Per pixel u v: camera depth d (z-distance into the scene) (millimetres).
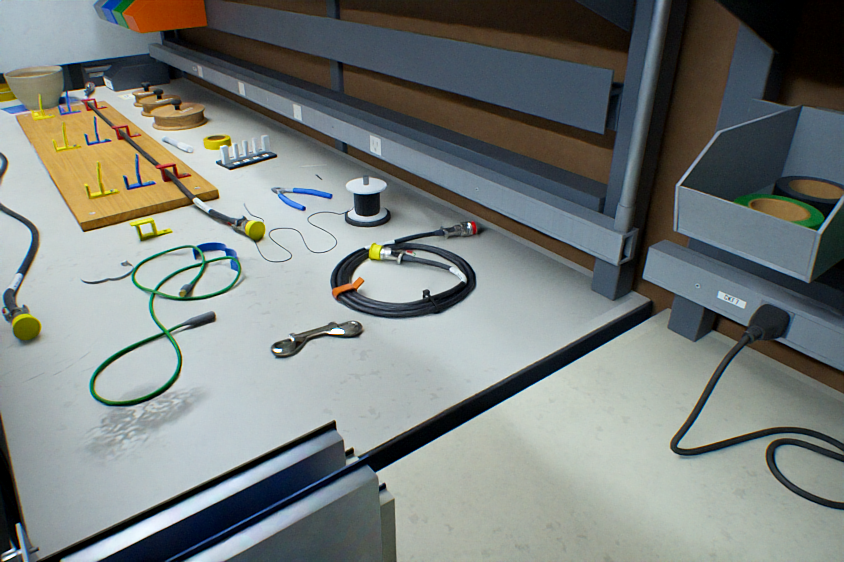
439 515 511
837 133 507
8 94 1930
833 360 555
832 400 631
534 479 545
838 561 464
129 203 1066
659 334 741
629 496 527
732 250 438
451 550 481
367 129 1095
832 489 528
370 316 779
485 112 979
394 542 416
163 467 556
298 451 384
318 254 929
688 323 722
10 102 1850
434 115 1086
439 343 728
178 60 1831
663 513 510
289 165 1287
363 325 761
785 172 553
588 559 473
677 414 617
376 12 1128
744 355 702
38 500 520
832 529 491
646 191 744
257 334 744
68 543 483
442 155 964
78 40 1969
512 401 637
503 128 958
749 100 585
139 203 1065
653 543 484
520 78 784
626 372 677
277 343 717
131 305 803
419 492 533
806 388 649
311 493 355
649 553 476
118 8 1644
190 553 317
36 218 1056
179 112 1546
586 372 678
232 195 1141
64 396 642
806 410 619
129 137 1378
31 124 1545
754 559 469
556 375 674
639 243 786
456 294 813
